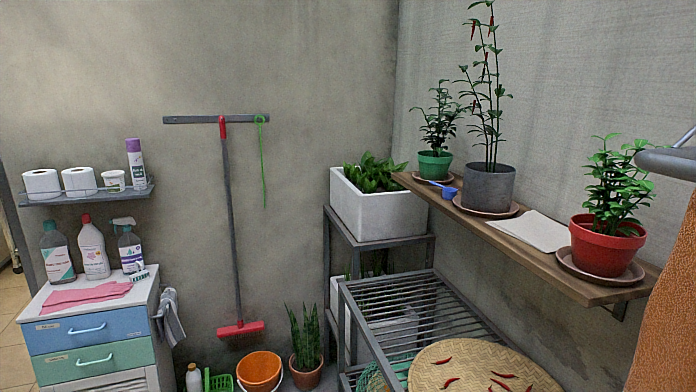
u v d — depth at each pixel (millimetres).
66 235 1713
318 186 1985
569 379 1040
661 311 503
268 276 2066
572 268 744
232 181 1849
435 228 1659
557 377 1079
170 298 1766
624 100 834
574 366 1020
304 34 1734
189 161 1763
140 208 1766
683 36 723
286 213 1981
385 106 1954
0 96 1493
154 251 1847
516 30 1115
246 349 2170
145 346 1637
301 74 1785
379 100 1934
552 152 1027
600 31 874
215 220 1885
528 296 1158
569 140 973
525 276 1162
